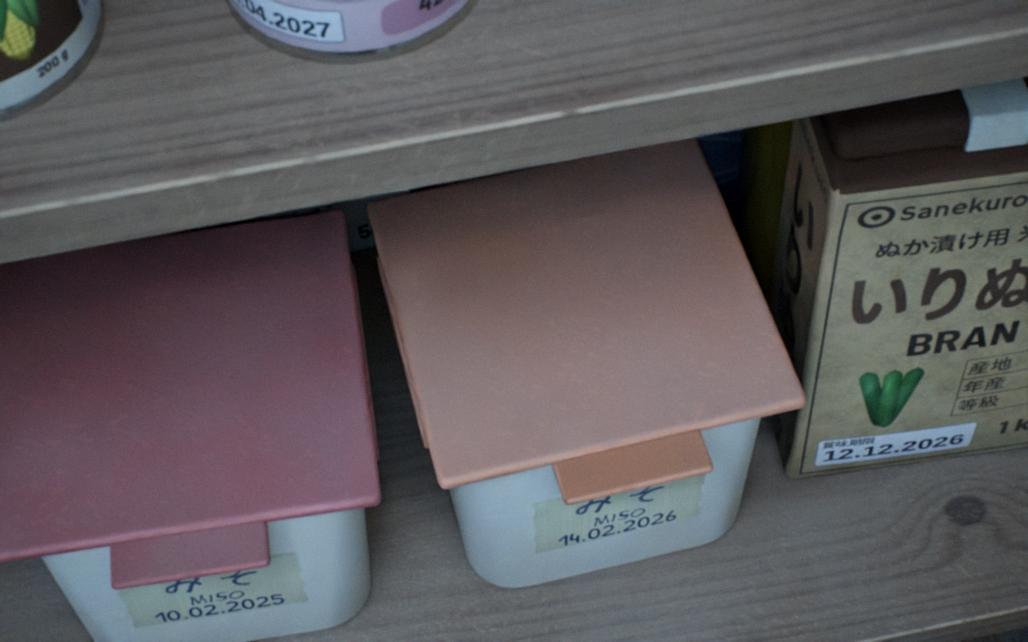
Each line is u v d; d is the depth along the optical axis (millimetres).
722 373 728
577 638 796
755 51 502
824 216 702
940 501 830
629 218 778
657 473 704
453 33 511
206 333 750
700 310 747
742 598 804
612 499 758
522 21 512
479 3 517
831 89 505
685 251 766
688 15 511
